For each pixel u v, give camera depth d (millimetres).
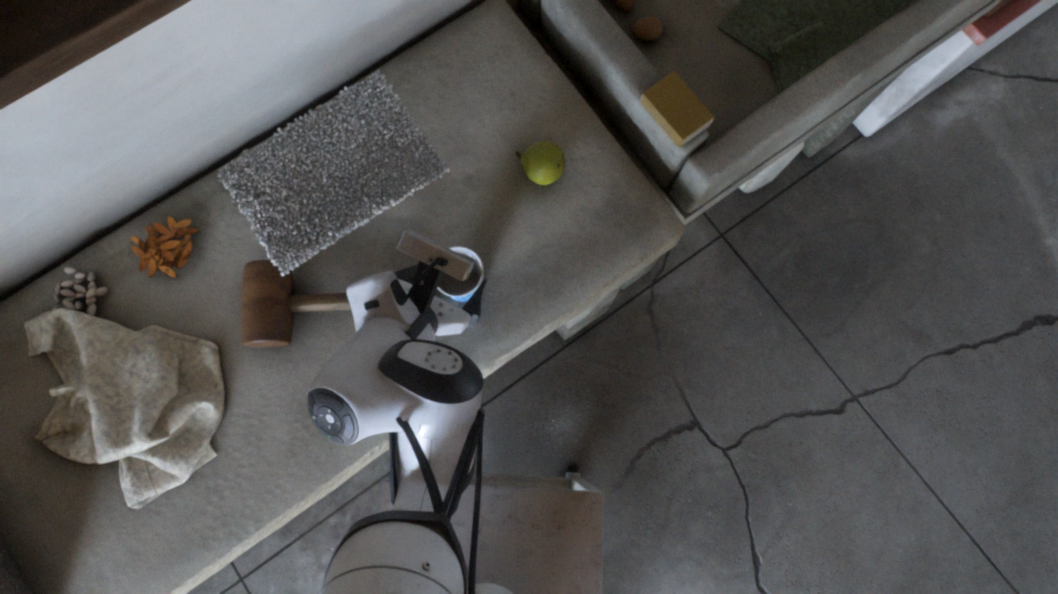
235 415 1024
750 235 1918
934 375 1830
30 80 536
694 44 1267
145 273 1073
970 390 1821
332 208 968
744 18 1273
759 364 1838
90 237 1096
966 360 1839
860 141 1979
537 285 1067
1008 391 1820
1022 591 1712
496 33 1164
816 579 1719
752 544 1738
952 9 1108
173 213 1095
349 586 474
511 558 1104
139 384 1003
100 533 989
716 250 1909
